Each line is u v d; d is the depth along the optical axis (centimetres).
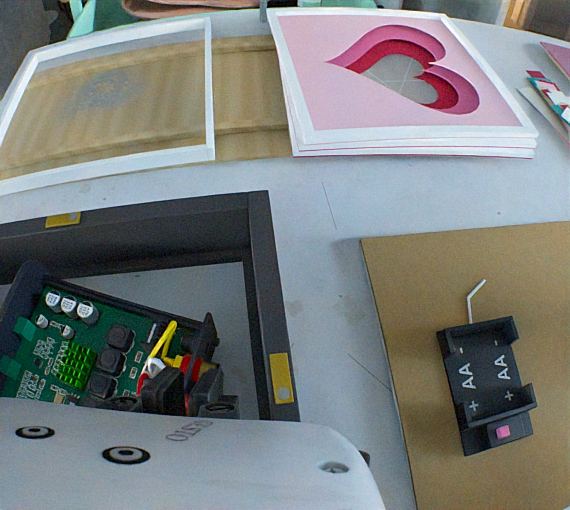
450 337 22.8
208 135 29.4
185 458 6.5
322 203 29.7
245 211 23.8
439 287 25.9
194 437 7.7
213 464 6.4
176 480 5.5
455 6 142.1
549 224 29.0
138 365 22.1
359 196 30.2
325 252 27.7
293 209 29.4
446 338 22.9
